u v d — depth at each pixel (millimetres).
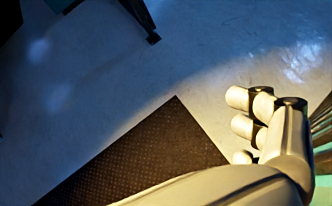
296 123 57
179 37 1612
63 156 1531
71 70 1751
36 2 2264
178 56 1566
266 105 79
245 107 96
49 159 1551
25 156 1614
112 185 1386
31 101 1768
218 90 1430
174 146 1381
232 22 1559
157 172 1353
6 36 2211
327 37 1356
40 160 1568
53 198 1443
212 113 1394
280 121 57
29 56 1959
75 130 1572
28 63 1931
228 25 1558
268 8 1533
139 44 1670
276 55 1410
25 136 1673
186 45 1579
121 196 1351
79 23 1907
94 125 1548
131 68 1620
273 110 73
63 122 1617
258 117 86
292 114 61
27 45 2027
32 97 1778
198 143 1354
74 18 1950
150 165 1376
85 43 1805
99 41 1773
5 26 2305
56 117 1647
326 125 550
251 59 1442
